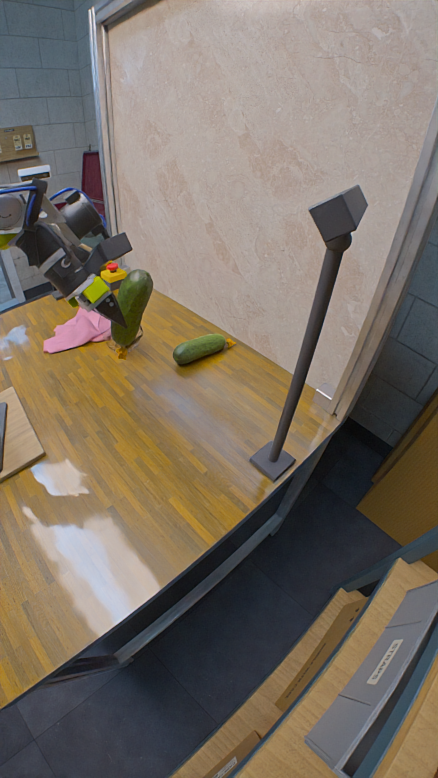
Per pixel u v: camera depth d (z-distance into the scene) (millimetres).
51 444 518
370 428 1457
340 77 303
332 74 306
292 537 1163
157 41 443
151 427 568
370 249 429
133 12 428
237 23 333
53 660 281
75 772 527
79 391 619
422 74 239
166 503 463
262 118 421
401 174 332
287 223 513
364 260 447
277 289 614
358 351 501
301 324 615
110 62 560
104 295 392
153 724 658
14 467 462
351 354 515
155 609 929
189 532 432
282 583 1028
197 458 527
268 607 962
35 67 1338
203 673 788
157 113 566
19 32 1136
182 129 548
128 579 373
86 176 1987
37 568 362
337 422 609
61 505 438
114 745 599
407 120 284
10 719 592
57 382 634
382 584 596
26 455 482
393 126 301
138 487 478
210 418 594
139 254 941
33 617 314
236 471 514
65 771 524
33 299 2427
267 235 560
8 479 455
